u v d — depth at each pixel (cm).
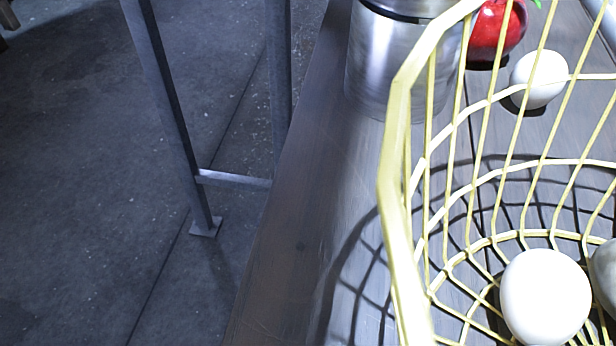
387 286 25.7
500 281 25.7
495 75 19.3
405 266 7.9
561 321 20.4
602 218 29.6
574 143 34.8
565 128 36.0
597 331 24.2
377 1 28.8
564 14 49.8
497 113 37.2
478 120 36.5
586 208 30.2
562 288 20.7
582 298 20.8
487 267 27.2
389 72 32.1
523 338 21.3
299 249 27.3
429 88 15.0
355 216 29.3
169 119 83.3
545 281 21.1
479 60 40.7
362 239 28.0
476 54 39.6
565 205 30.3
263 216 29.1
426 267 22.7
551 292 20.7
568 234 28.1
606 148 34.5
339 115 36.6
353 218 29.1
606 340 23.3
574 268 21.5
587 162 25.2
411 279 7.7
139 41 69.9
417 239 28.1
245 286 25.5
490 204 30.2
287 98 73.4
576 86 40.2
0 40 169.9
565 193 26.4
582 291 20.9
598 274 23.4
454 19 14.7
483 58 40.3
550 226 29.1
